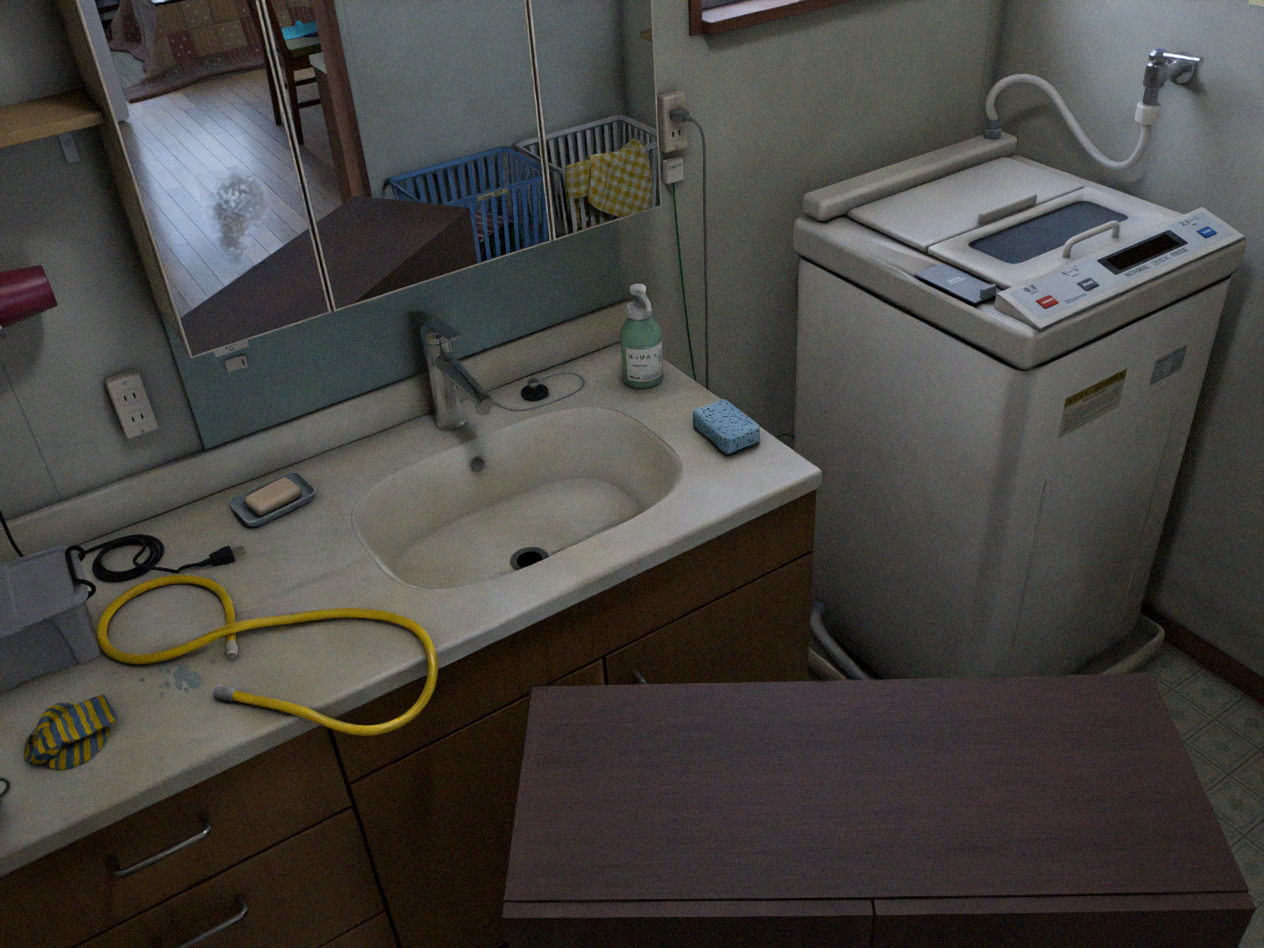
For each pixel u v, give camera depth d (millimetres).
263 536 1659
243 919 1501
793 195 2141
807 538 1790
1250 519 2160
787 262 2216
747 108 1985
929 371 1876
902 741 1311
